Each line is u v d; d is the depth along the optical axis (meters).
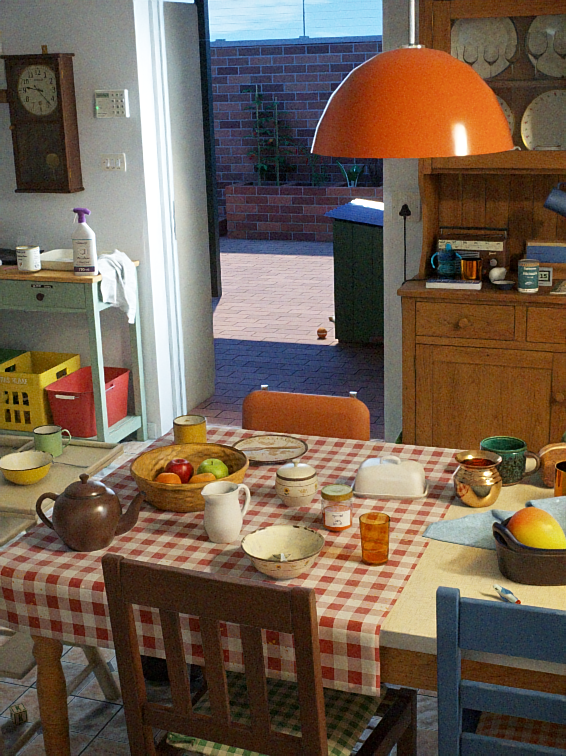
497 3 3.803
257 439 2.772
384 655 1.956
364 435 2.849
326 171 10.589
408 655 1.939
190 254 5.378
